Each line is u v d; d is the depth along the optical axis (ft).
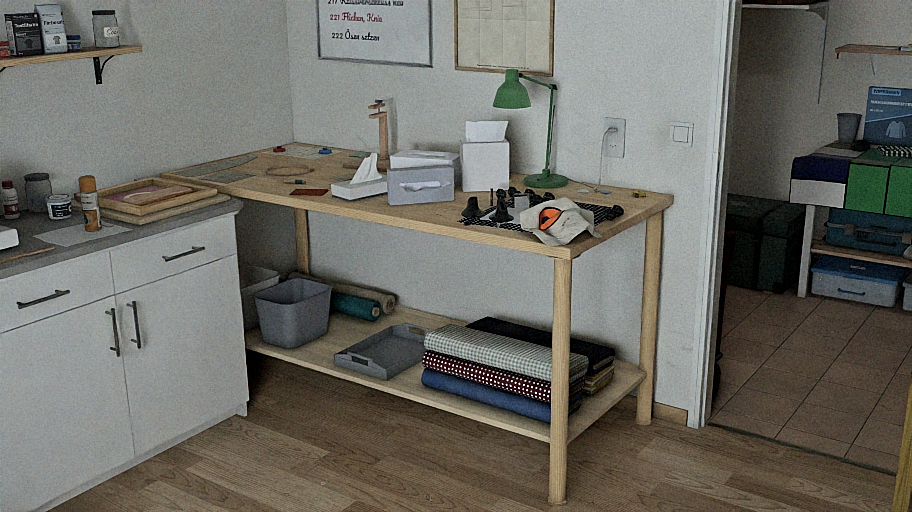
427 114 13.164
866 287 16.211
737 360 13.966
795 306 16.019
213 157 13.485
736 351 14.266
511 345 11.024
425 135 13.275
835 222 16.057
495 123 11.475
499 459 11.316
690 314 11.656
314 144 14.524
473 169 11.493
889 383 13.188
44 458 9.984
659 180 11.443
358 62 13.569
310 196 11.413
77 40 11.461
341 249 14.760
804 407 12.516
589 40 11.502
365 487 10.755
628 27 11.178
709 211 11.160
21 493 9.829
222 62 13.338
